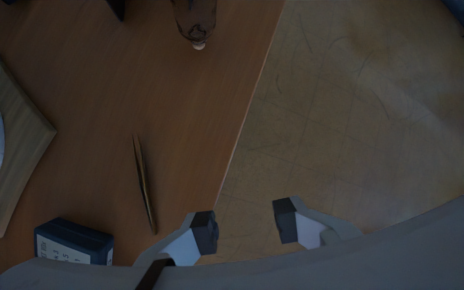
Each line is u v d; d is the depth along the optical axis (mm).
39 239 126
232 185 956
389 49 1158
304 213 70
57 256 129
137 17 183
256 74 202
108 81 177
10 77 147
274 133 996
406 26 1215
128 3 181
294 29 1034
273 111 998
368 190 1087
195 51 192
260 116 987
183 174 187
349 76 1084
